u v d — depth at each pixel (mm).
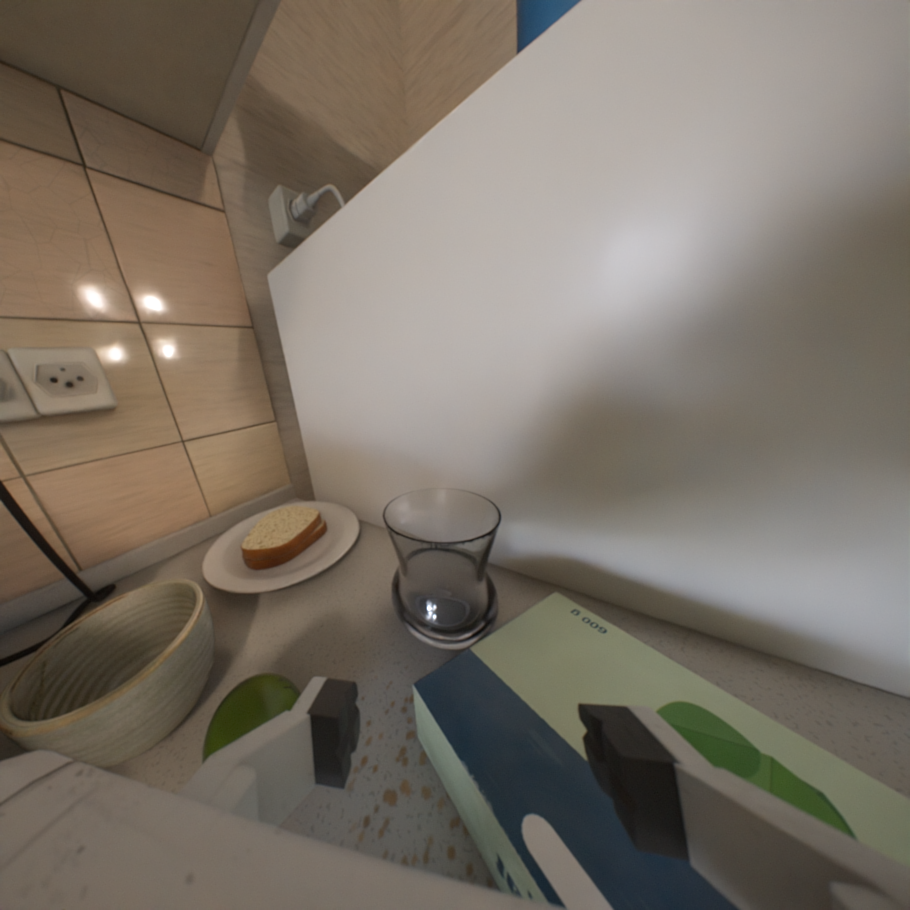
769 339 115
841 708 118
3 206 231
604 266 143
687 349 133
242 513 425
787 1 89
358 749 137
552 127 139
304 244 285
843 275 99
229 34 228
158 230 313
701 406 136
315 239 272
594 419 168
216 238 358
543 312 168
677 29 105
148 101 268
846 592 121
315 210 393
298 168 436
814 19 87
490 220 170
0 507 252
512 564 241
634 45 113
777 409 120
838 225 96
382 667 176
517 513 222
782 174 101
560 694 109
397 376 259
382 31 528
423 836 106
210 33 225
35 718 132
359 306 263
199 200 338
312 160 452
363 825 111
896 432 101
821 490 118
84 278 274
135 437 322
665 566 166
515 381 191
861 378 103
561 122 136
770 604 140
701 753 86
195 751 146
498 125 153
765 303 113
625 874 67
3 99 223
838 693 123
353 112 502
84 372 257
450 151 172
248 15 218
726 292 119
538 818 79
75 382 253
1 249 234
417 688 120
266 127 391
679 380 138
